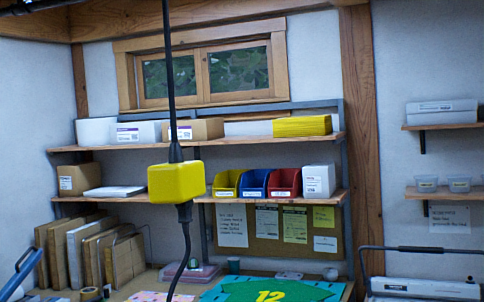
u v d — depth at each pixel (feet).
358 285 9.186
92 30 10.652
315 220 9.289
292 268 9.724
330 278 8.956
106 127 10.063
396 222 8.865
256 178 9.456
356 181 9.027
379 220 8.928
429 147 8.534
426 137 8.538
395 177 8.801
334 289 8.551
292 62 9.349
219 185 9.235
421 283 7.399
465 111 7.541
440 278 8.657
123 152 11.054
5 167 9.436
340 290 8.486
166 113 10.322
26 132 9.964
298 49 9.281
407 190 8.324
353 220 9.113
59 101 10.892
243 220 9.873
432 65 8.397
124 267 9.758
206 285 9.319
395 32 8.582
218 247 10.152
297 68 9.321
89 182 10.590
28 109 10.041
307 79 9.265
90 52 11.161
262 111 9.608
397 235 8.878
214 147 10.154
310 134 8.182
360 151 8.950
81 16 10.733
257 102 9.591
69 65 11.247
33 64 10.223
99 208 11.461
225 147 10.057
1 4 9.146
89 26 10.674
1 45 9.477
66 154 11.024
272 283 9.013
